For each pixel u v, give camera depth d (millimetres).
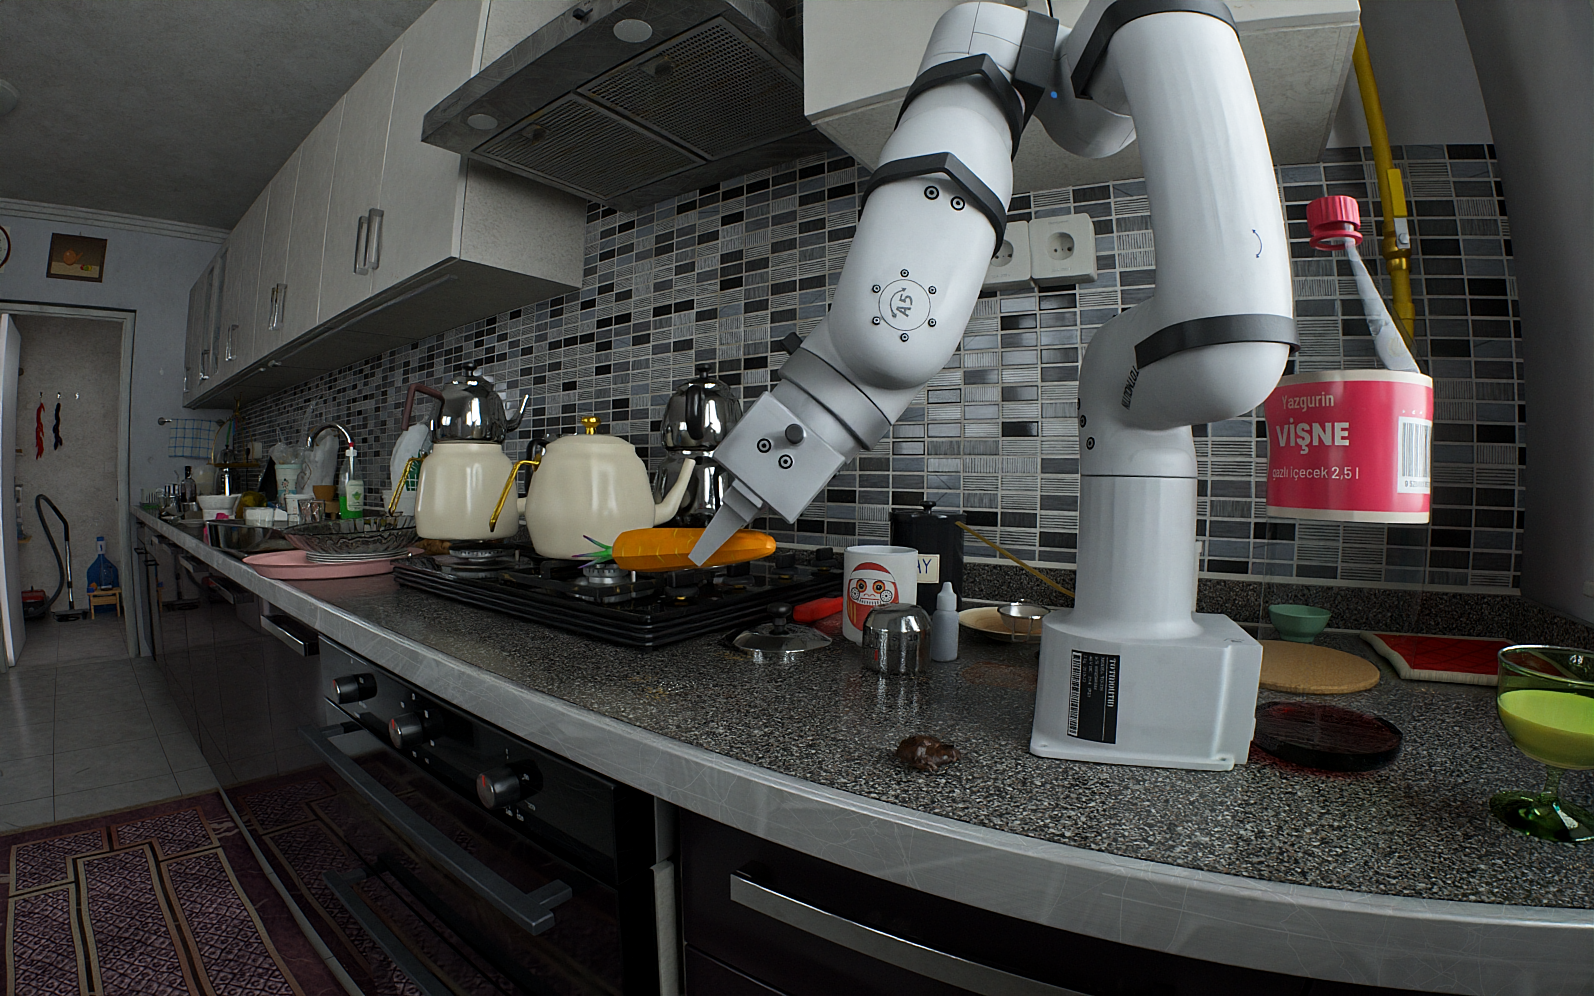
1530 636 457
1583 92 300
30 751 1721
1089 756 372
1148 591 379
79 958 906
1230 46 271
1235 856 250
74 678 2547
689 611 674
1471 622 541
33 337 3558
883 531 1029
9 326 2495
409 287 1343
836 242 1059
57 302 2597
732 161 1106
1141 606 381
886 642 576
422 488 948
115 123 1951
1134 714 363
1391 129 573
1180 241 287
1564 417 422
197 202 2886
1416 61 536
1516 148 443
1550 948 136
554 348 1492
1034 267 835
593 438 766
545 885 470
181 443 3229
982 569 917
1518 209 468
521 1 1215
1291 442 337
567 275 1393
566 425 1469
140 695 2507
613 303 1372
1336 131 617
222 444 3495
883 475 1026
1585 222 344
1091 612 406
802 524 1115
